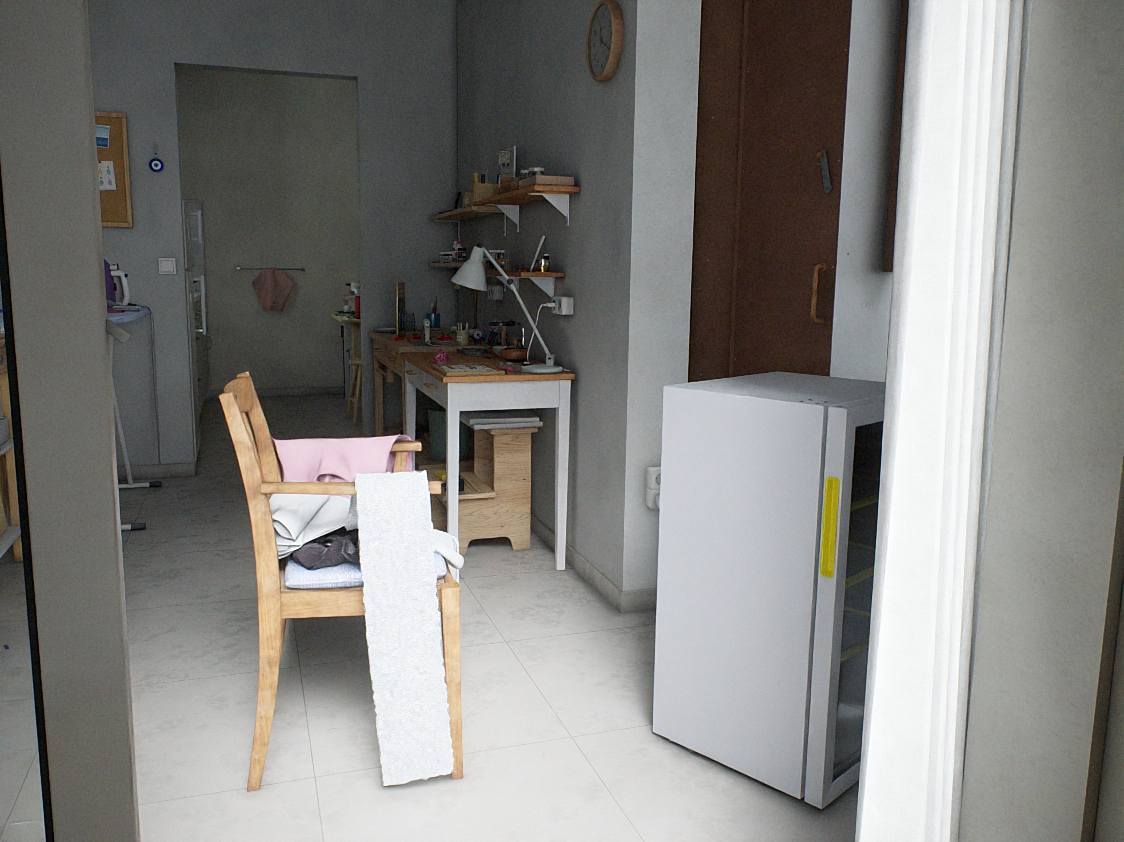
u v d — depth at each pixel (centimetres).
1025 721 124.5
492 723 228.8
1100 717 114.5
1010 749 127.1
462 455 434.0
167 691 243.5
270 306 769.8
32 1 64.3
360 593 194.5
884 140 281.7
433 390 348.1
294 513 197.1
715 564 204.1
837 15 268.8
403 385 414.3
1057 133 116.0
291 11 472.1
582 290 328.3
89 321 68.5
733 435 197.3
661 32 278.0
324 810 191.3
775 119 290.4
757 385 212.3
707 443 202.3
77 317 68.2
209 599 310.7
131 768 74.6
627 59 282.8
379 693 192.5
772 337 298.6
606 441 311.6
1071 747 117.5
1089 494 113.6
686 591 210.7
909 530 134.3
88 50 66.9
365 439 231.0
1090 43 111.1
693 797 197.9
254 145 755.4
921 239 129.9
